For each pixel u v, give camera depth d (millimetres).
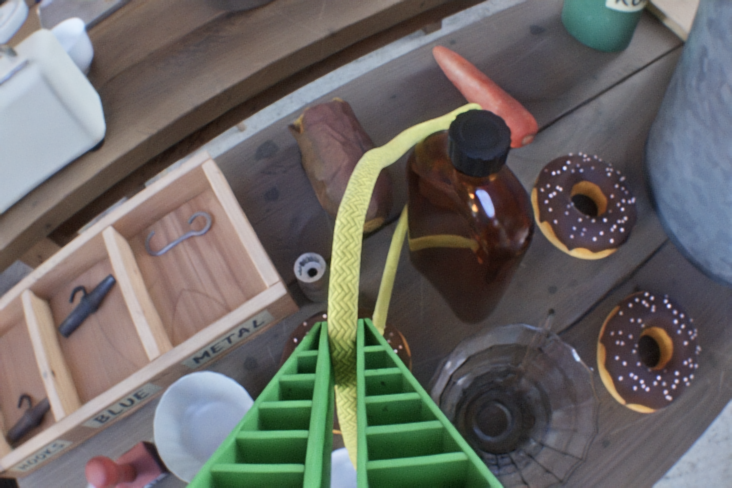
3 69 359
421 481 109
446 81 512
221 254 448
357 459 108
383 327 364
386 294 397
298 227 461
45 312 428
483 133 229
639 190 440
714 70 266
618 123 473
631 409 362
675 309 351
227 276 439
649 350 380
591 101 487
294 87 654
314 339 163
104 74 546
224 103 520
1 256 469
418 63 526
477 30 541
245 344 422
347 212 171
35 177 450
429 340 408
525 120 435
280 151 497
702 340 374
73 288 452
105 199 605
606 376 353
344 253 164
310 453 111
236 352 420
